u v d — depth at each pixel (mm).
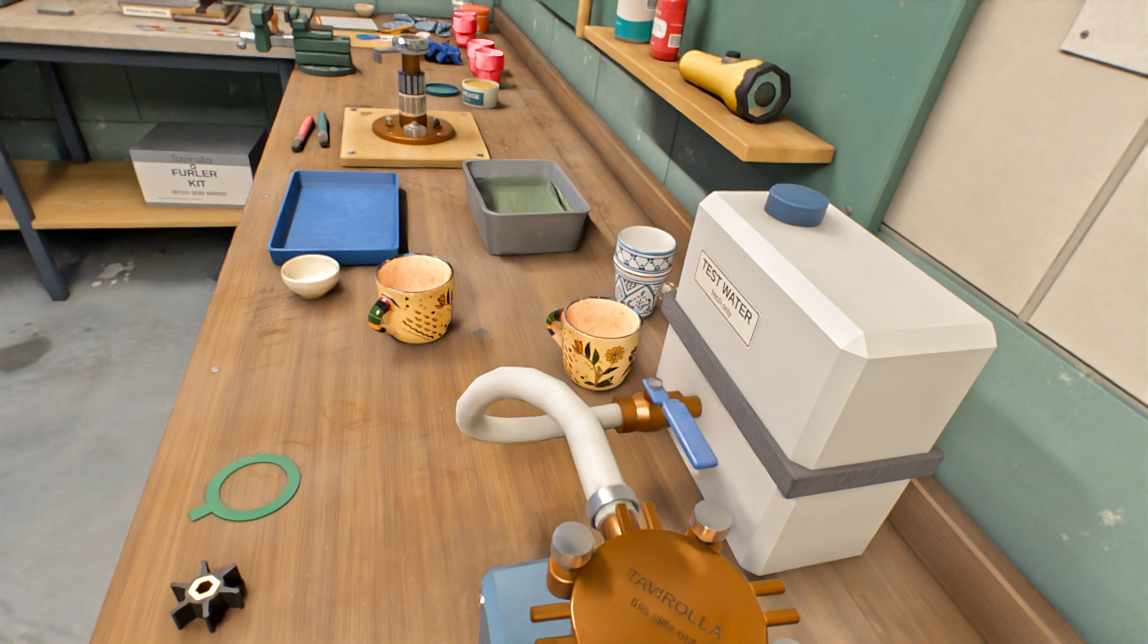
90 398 1783
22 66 2157
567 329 671
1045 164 463
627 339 660
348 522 526
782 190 521
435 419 637
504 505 560
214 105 2388
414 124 1211
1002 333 504
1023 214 481
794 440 439
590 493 311
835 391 403
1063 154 450
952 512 538
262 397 633
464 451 607
